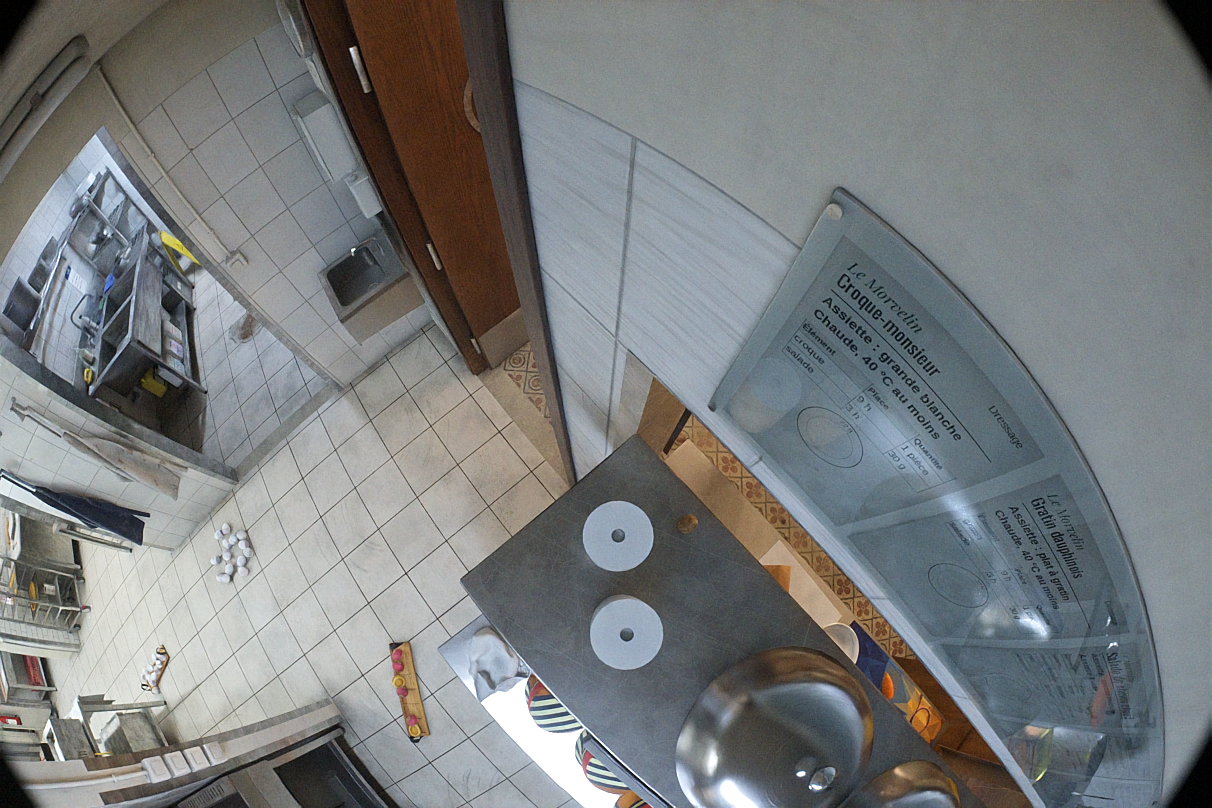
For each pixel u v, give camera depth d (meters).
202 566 1.792
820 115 0.130
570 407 0.864
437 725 1.597
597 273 0.389
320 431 2.212
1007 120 0.068
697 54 0.150
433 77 0.896
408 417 2.264
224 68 0.669
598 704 0.391
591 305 0.449
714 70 0.151
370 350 2.304
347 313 1.532
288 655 1.657
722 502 1.216
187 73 0.565
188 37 0.467
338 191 1.434
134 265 1.809
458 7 0.217
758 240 0.209
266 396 2.298
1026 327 0.106
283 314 1.642
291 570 1.864
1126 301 0.058
